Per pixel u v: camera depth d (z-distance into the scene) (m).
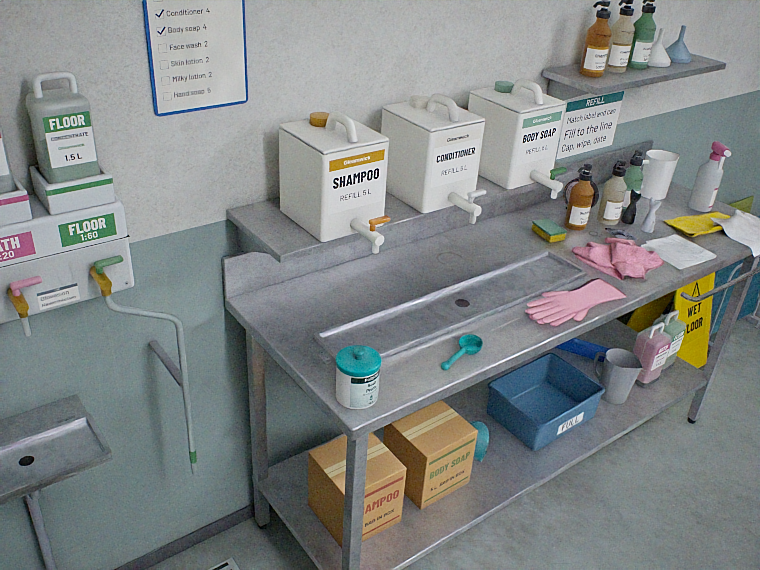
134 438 1.956
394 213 1.830
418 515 2.163
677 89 2.760
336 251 2.062
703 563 2.346
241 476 2.283
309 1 1.676
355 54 1.819
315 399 1.623
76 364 1.746
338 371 1.546
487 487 2.273
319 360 1.708
